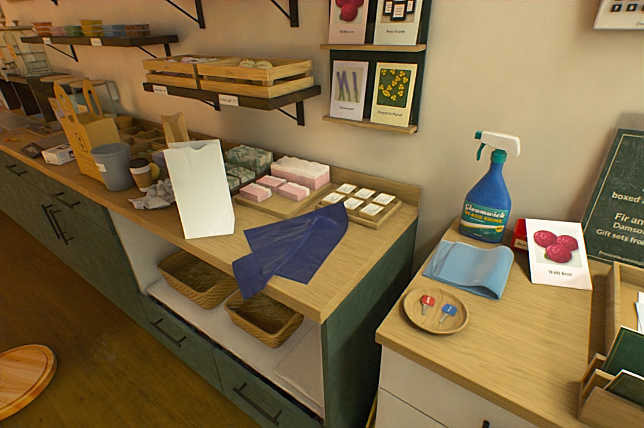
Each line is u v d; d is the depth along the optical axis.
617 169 0.708
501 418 0.569
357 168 1.122
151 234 1.445
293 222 0.975
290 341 1.219
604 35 0.649
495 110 0.812
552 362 0.568
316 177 1.089
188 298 1.417
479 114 0.836
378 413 0.785
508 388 0.532
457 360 0.577
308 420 0.999
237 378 1.190
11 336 1.800
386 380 0.713
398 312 0.673
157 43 1.311
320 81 1.064
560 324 0.634
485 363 0.571
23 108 2.210
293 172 1.125
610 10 0.612
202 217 0.907
